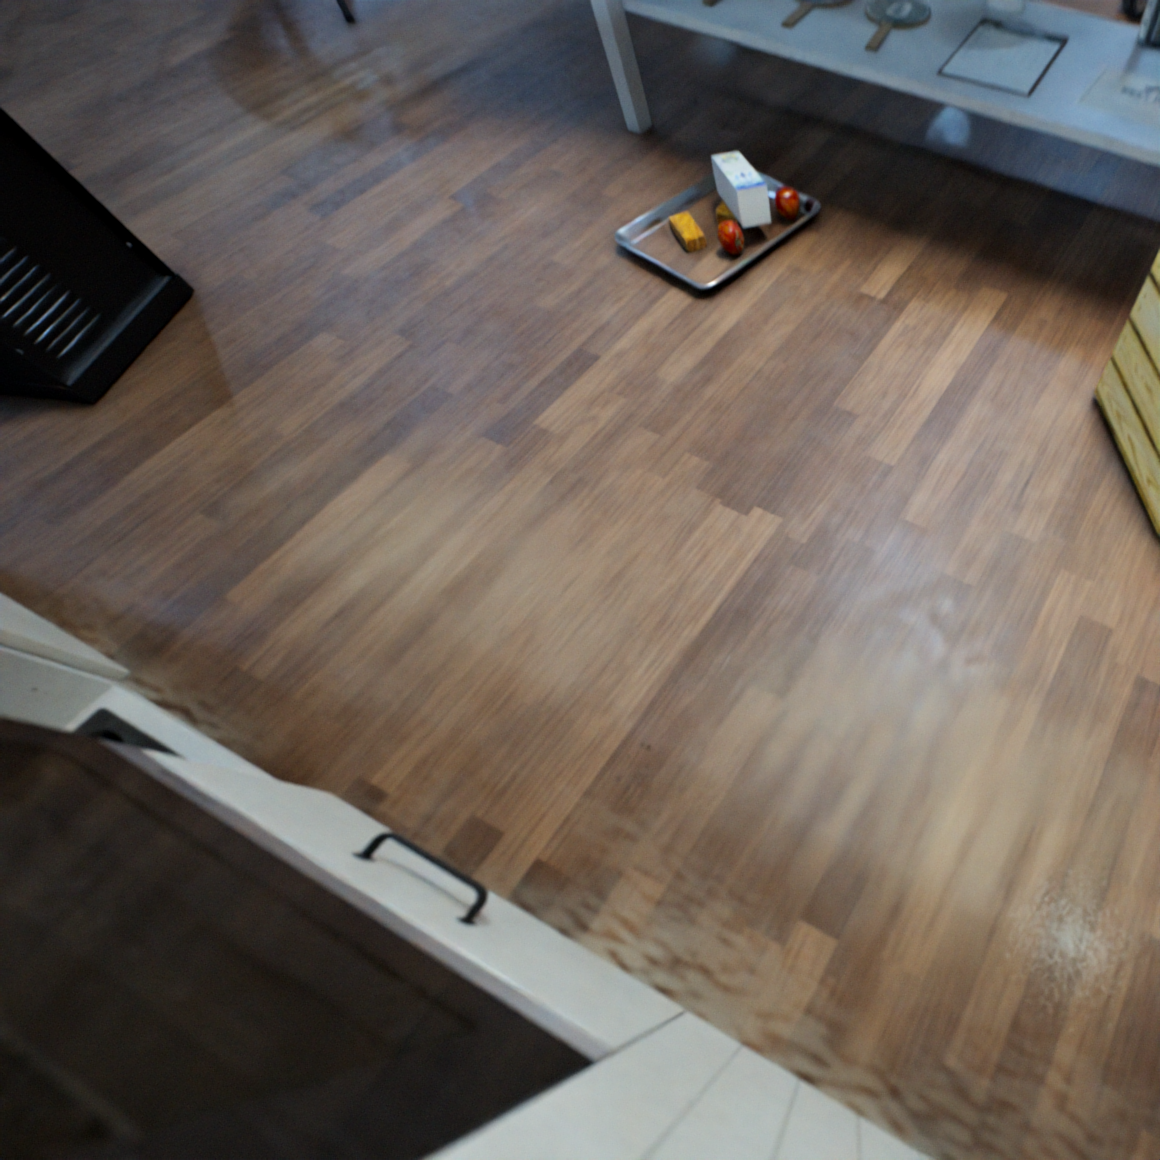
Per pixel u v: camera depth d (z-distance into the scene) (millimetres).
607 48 1316
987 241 1311
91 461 997
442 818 775
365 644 873
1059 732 847
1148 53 1223
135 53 1539
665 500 996
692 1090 439
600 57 1596
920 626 911
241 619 885
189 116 1427
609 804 788
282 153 1375
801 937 729
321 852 505
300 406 1059
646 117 1444
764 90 1549
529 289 1204
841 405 1096
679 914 736
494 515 974
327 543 943
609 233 1286
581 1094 352
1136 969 724
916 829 786
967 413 1097
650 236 1286
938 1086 670
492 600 909
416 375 1098
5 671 648
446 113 1463
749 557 954
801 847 772
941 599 932
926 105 1540
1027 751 834
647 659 876
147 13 1627
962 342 1175
